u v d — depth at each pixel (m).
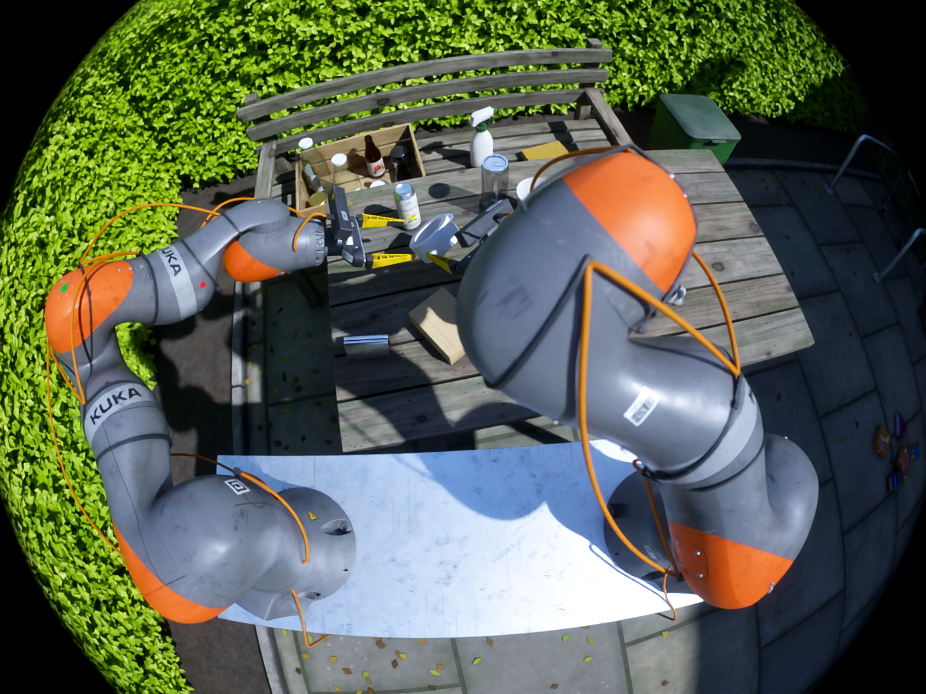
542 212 0.295
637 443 0.352
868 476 1.433
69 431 1.117
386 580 0.786
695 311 0.986
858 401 1.581
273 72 1.697
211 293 0.686
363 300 1.042
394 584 0.782
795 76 1.887
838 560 1.307
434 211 1.123
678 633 1.305
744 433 0.341
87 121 1.161
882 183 2.203
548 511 0.826
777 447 0.442
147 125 1.709
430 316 0.950
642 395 0.330
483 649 1.340
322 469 0.874
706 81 2.071
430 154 1.606
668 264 0.284
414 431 0.909
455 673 1.307
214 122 1.789
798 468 0.413
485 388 0.938
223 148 1.956
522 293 0.295
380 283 1.046
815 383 1.636
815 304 1.790
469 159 1.586
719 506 0.365
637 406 0.331
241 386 1.730
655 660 1.272
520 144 1.610
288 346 1.814
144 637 1.074
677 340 0.376
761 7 1.359
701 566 0.404
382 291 1.037
